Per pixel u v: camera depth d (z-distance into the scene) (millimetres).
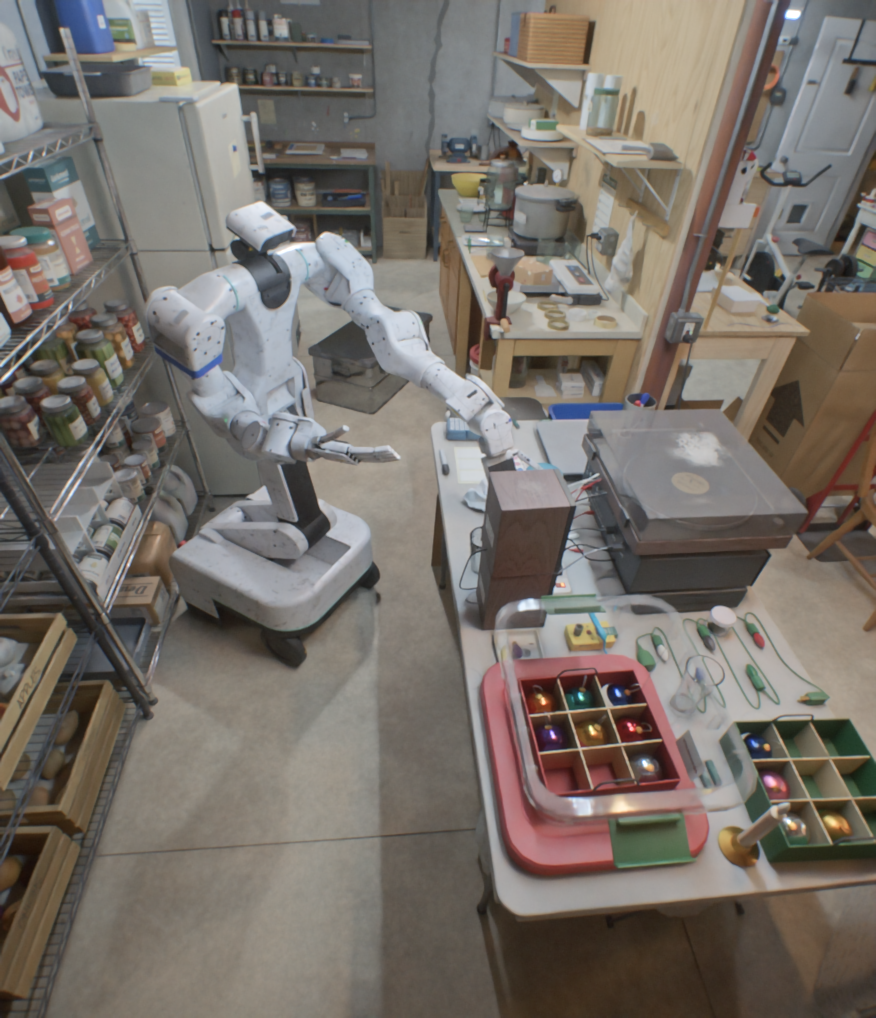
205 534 2068
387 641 2218
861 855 998
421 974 1440
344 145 5282
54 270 1523
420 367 1439
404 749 1892
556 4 3274
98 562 1682
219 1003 1383
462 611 1416
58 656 1475
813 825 1003
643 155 2018
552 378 2795
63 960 1434
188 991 1399
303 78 4932
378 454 1208
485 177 4029
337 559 2180
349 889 1579
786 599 2440
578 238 3064
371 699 2028
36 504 1351
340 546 2117
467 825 1717
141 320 2181
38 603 1651
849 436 2718
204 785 1781
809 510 2683
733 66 1721
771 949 1498
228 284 1282
